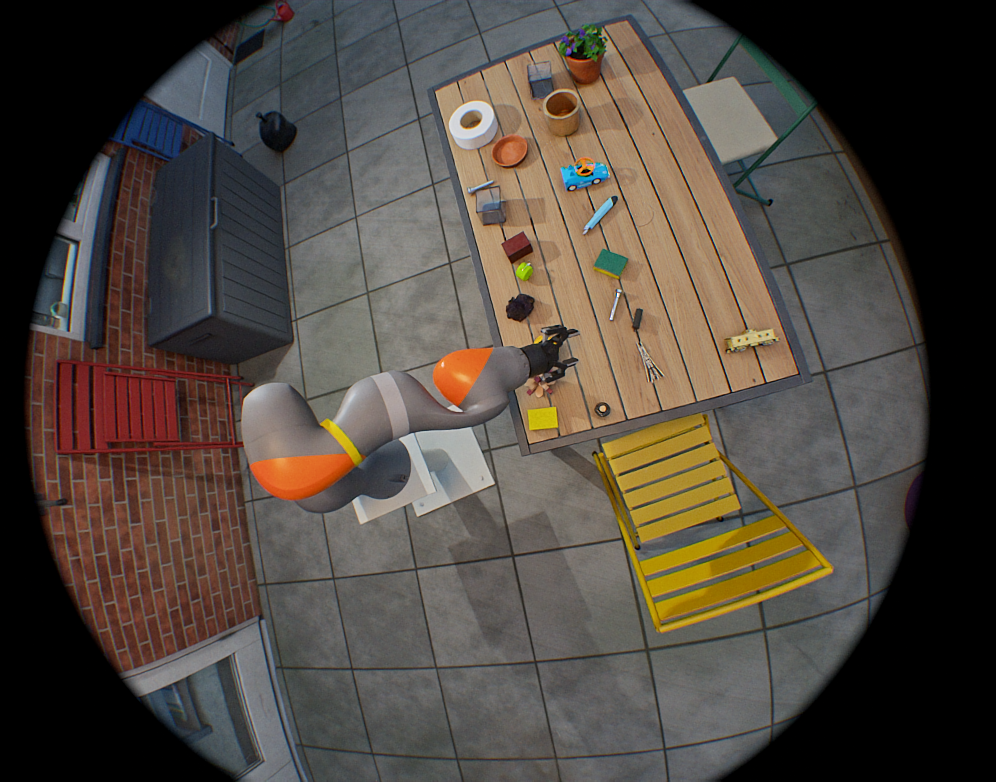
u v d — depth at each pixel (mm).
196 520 1967
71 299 1591
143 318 1923
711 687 1508
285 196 2478
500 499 1865
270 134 2340
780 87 1050
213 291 1778
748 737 1418
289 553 2175
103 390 1598
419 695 1872
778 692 1417
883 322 1449
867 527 1397
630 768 1551
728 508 1189
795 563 820
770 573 834
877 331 1456
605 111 1160
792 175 1616
